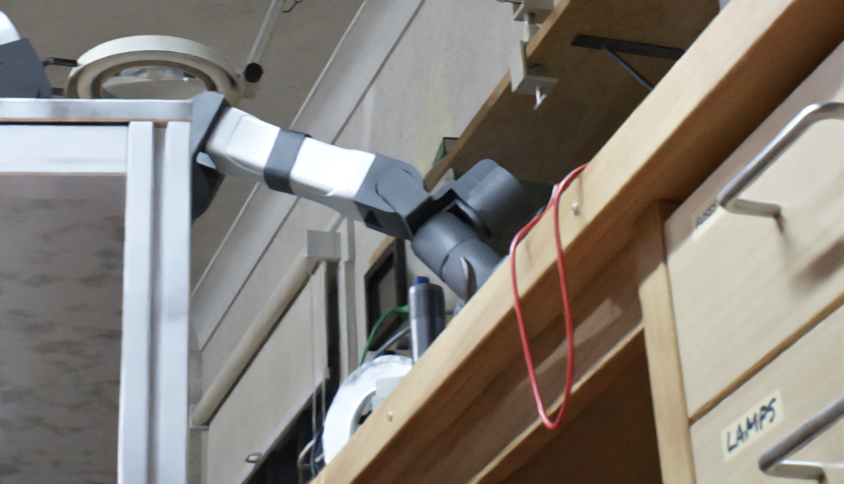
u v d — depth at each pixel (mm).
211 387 4739
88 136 1275
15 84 1489
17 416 1713
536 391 1297
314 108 4315
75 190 1279
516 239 1368
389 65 4012
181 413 1176
